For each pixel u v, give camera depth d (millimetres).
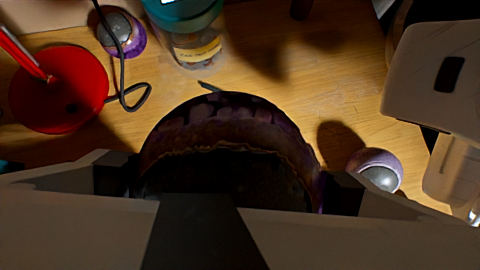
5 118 428
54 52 440
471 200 185
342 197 81
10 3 404
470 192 187
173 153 74
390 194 78
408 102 158
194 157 71
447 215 66
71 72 429
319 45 476
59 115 411
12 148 416
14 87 423
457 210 200
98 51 463
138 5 458
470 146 185
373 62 469
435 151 242
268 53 469
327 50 473
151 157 79
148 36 473
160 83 450
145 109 437
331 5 499
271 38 477
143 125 430
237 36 477
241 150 71
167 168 73
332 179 90
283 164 73
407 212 70
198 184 68
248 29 481
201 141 73
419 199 408
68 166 71
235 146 71
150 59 461
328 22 489
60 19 455
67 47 445
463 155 189
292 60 467
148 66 458
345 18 492
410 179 416
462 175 188
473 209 177
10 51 342
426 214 66
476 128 137
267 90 451
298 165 77
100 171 76
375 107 446
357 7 499
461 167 189
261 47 472
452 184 193
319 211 84
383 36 483
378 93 453
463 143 192
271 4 497
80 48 448
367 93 453
